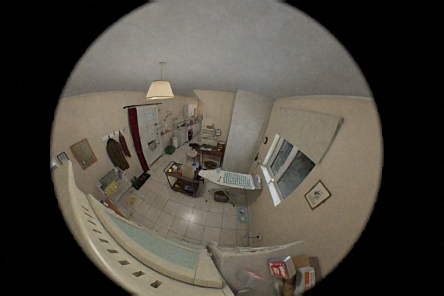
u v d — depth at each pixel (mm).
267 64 394
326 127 347
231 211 1704
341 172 202
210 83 1347
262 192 1419
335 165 267
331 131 298
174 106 3219
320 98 368
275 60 305
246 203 1916
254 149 2133
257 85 977
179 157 3289
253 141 2025
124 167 1394
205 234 1176
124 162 1388
